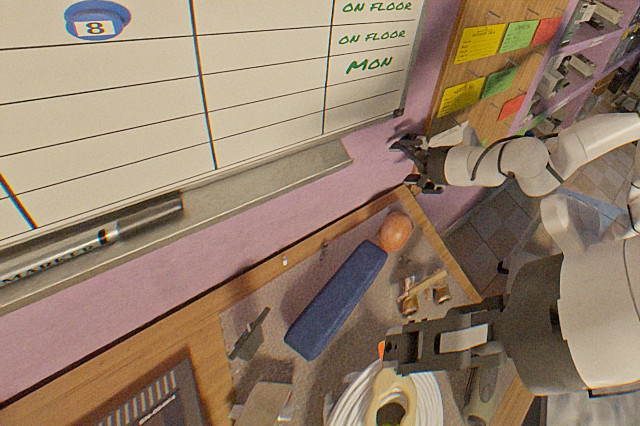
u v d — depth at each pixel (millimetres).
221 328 360
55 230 214
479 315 174
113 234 227
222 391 314
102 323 293
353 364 384
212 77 263
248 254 423
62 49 178
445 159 485
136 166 245
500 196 1563
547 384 145
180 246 328
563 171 448
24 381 254
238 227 384
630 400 522
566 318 152
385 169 610
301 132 379
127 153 235
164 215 256
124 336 321
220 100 279
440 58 564
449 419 371
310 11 310
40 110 181
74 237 213
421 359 149
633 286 149
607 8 1707
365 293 466
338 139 432
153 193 267
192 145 276
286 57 314
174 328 340
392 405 363
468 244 1261
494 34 627
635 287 148
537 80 1077
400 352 157
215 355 337
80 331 277
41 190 199
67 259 209
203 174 299
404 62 472
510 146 458
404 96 511
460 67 601
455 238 1263
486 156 464
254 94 304
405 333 164
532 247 1362
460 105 672
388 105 494
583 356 140
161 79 231
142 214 246
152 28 212
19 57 164
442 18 510
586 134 453
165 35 220
